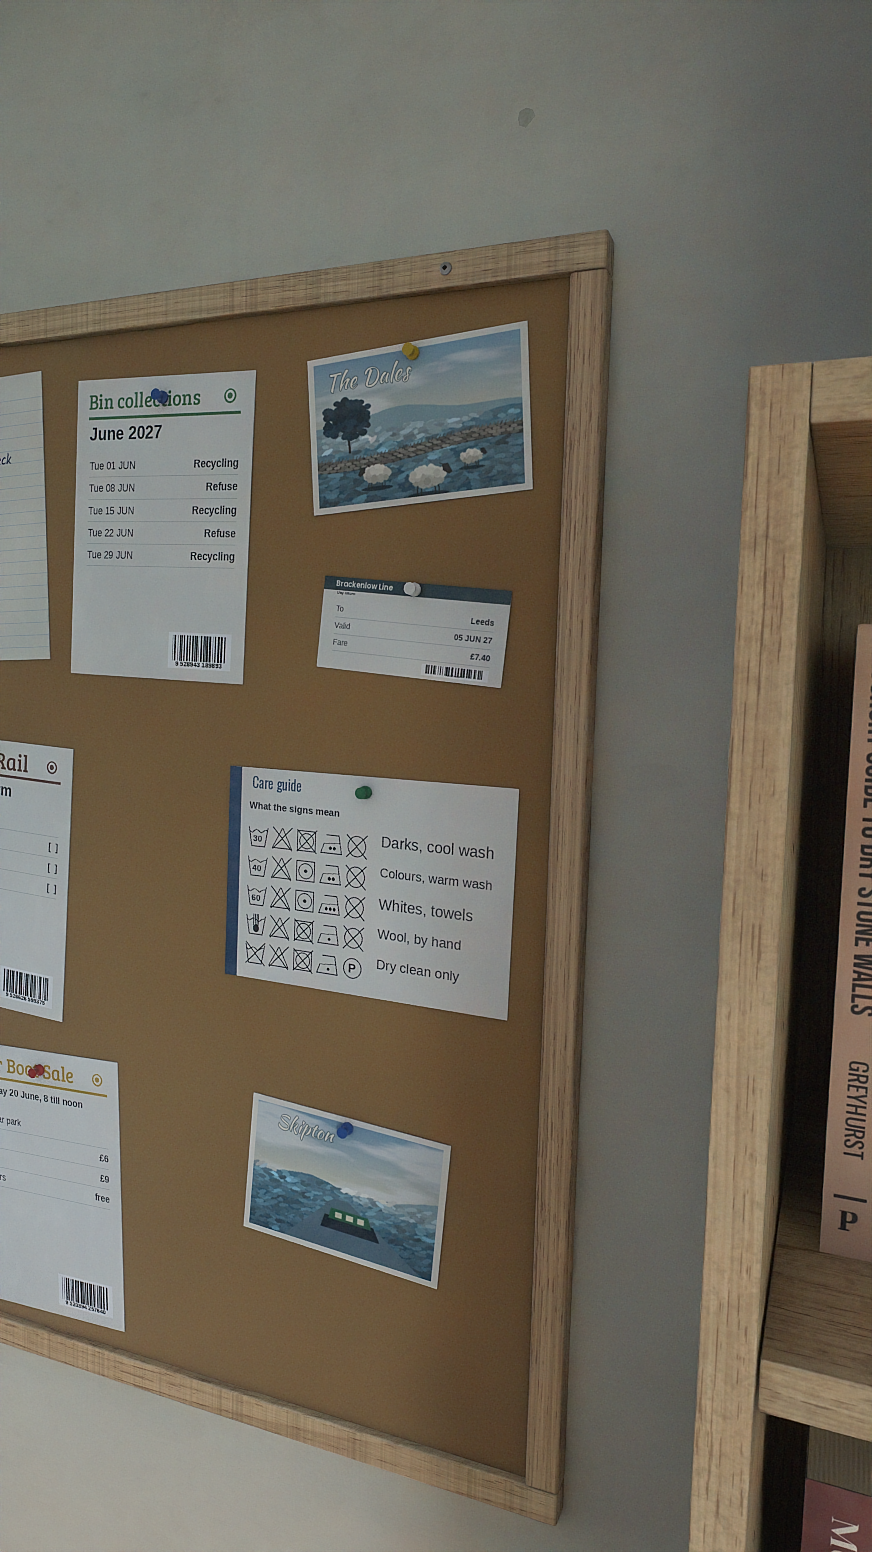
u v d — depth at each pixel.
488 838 0.653
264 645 0.705
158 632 0.735
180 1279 0.767
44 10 0.751
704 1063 0.625
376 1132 0.697
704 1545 0.337
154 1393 0.775
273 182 0.692
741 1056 0.322
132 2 0.723
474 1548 0.705
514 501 0.633
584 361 0.605
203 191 0.712
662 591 0.615
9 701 0.791
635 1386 0.655
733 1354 0.329
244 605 0.707
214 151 0.707
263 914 0.718
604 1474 0.666
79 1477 0.833
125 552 0.741
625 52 0.603
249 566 0.705
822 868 0.557
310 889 0.703
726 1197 0.327
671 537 0.611
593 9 0.608
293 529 0.690
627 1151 0.646
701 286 0.596
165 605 0.731
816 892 0.559
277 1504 0.763
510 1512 0.693
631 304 0.611
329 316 0.670
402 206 0.660
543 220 0.627
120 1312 0.789
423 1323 0.694
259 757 0.712
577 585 0.615
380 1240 0.701
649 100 0.600
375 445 0.664
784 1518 0.588
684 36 0.590
